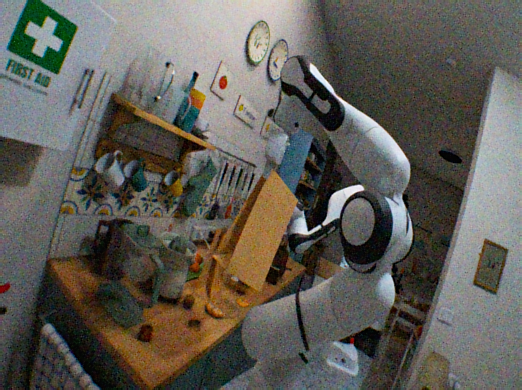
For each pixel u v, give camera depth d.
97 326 0.559
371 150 0.502
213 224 1.639
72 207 0.675
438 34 1.898
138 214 0.982
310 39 2.322
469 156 3.750
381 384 2.525
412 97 3.065
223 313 0.976
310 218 4.728
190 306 0.891
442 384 1.341
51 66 0.456
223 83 1.342
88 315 0.567
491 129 1.767
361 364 1.201
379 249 0.406
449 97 2.629
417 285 5.502
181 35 0.967
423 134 3.939
